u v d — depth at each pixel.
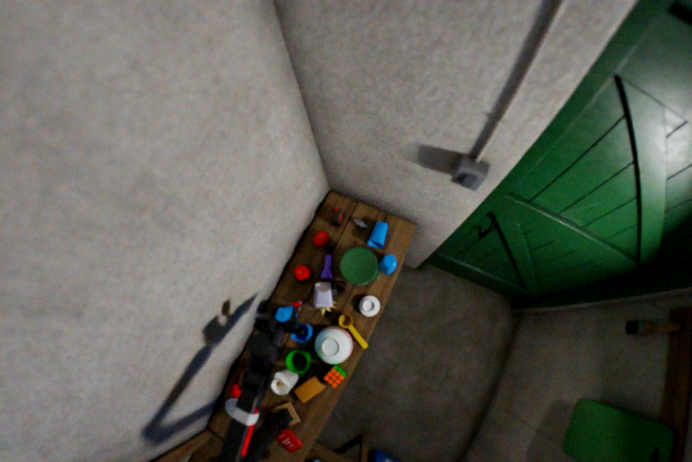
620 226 0.441
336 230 0.991
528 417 0.826
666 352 0.334
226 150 0.437
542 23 0.196
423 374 1.388
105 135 0.207
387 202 0.940
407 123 0.519
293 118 0.606
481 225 0.879
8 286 0.118
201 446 0.602
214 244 0.506
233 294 0.651
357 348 0.797
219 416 0.708
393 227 0.972
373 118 0.557
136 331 0.338
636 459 0.234
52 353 0.173
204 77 0.314
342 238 0.975
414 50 0.345
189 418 0.573
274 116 0.531
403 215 0.976
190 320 0.494
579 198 0.478
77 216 0.200
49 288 0.171
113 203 0.250
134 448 0.336
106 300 0.267
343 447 1.220
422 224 0.964
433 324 1.521
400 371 1.416
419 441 1.187
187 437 0.578
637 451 0.245
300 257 0.959
